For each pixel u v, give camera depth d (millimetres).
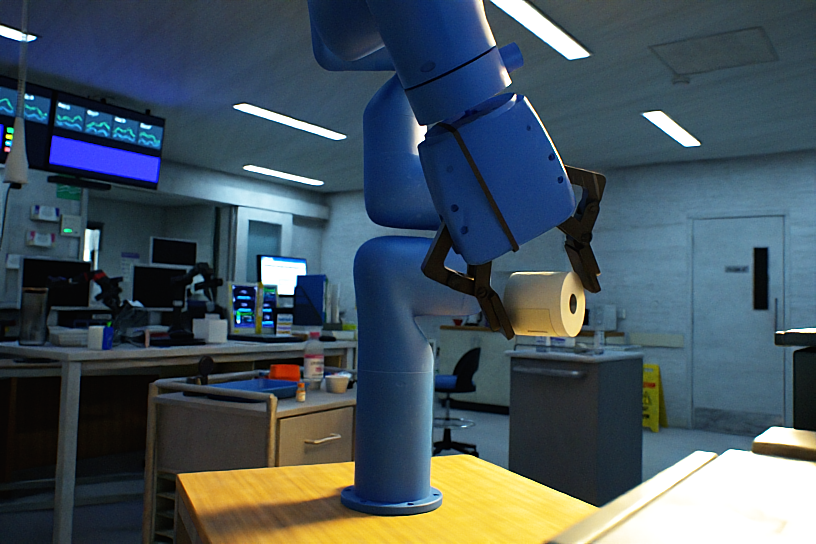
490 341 7922
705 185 7283
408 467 852
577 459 3198
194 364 3587
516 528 795
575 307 586
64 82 5296
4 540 3394
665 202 7500
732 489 248
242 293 6194
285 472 1025
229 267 8758
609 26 3962
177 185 8050
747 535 197
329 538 743
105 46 4509
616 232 7778
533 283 579
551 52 4388
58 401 4928
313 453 1755
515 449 3397
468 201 538
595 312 7421
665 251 7467
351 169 8396
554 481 3261
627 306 7656
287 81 5117
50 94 5161
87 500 3642
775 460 300
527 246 8030
